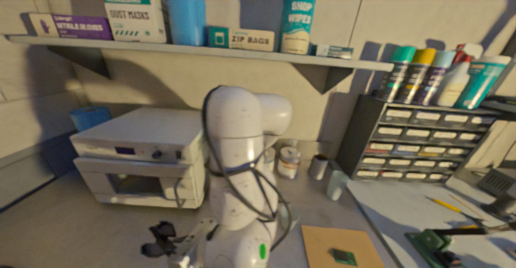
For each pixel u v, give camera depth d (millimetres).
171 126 499
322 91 693
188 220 481
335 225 502
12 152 482
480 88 564
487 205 599
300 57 453
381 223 519
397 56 536
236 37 469
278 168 724
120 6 418
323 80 671
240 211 184
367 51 618
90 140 395
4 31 444
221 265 205
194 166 443
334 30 586
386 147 631
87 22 436
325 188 657
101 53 611
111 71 652
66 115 631
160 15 455
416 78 554
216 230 251
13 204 487
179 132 464
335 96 704
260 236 226
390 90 574
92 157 421
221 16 566
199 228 302
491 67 533
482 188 719
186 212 506
